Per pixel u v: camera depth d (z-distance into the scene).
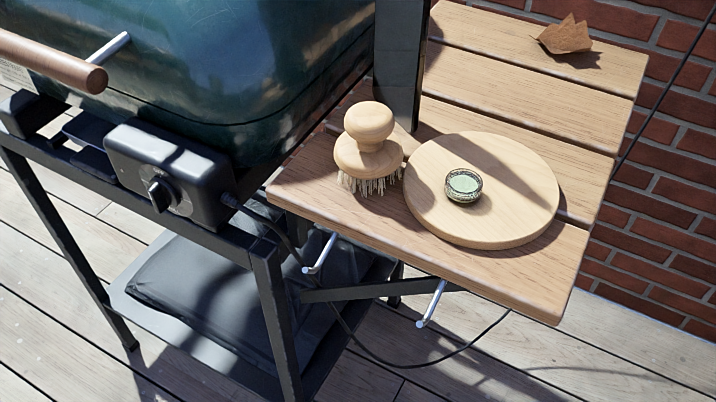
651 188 1.114
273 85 0.530
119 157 0.567
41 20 0.576
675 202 1.107
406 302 1.388
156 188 0.543
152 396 1.222
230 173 0.558
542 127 0.584
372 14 0.658
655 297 1.304
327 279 1.140
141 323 1.104
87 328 1.335
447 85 0.633
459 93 0.622
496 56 0.677
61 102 0.776
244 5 0.502
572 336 1.328
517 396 1.223
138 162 0.553
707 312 1.253
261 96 0.528
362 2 0.628
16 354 1.288
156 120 0.579
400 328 1.339
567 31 0.678
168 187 0.547
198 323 1.091
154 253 1.201
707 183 1.044
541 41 0.676
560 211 0.504
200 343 1.075
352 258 1.165
